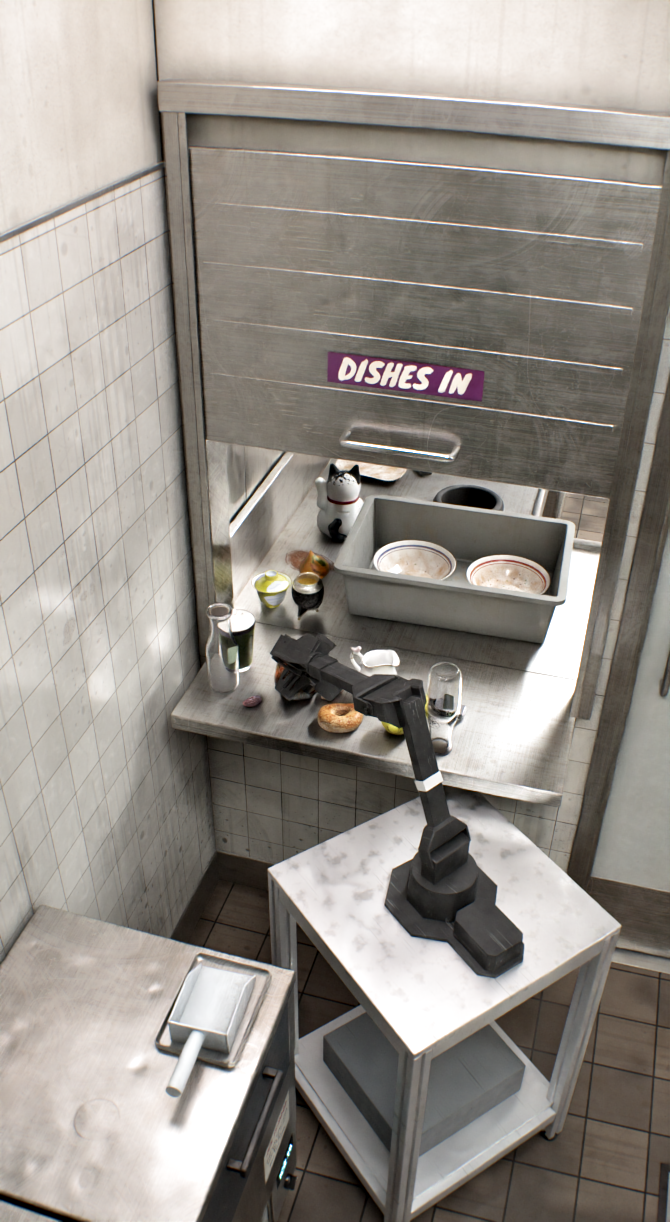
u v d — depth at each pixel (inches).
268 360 78.13
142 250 72.21
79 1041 64.02
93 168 63.91
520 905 75.55
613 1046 99.01
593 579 106.79
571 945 72.61
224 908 112.24
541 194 66.30
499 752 84.57
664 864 100.01
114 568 76.95
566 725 87.55
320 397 78.68
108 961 69.16
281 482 109.96
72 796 76.41
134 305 72.58
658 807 96.26
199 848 107.52
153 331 76.29
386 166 67.95
